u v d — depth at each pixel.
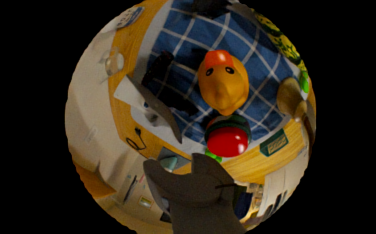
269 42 0.065
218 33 0.094
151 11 0.083
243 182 2.866
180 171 0.628
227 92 0.074
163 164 0.461
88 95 0.182
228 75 0.071
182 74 0.158
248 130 0.153
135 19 0.091
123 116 0.389
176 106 0.177
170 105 0.170
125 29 0.117
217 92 0.075
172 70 0.157
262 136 0.185
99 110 0.299
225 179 0.083
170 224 1.119
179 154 0.432
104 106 0.331
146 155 0.643
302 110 0.056
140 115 0.274
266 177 2.049
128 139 0.556
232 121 0.157
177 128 0.149
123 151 0.897
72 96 0.069
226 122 0.159
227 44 0.102
